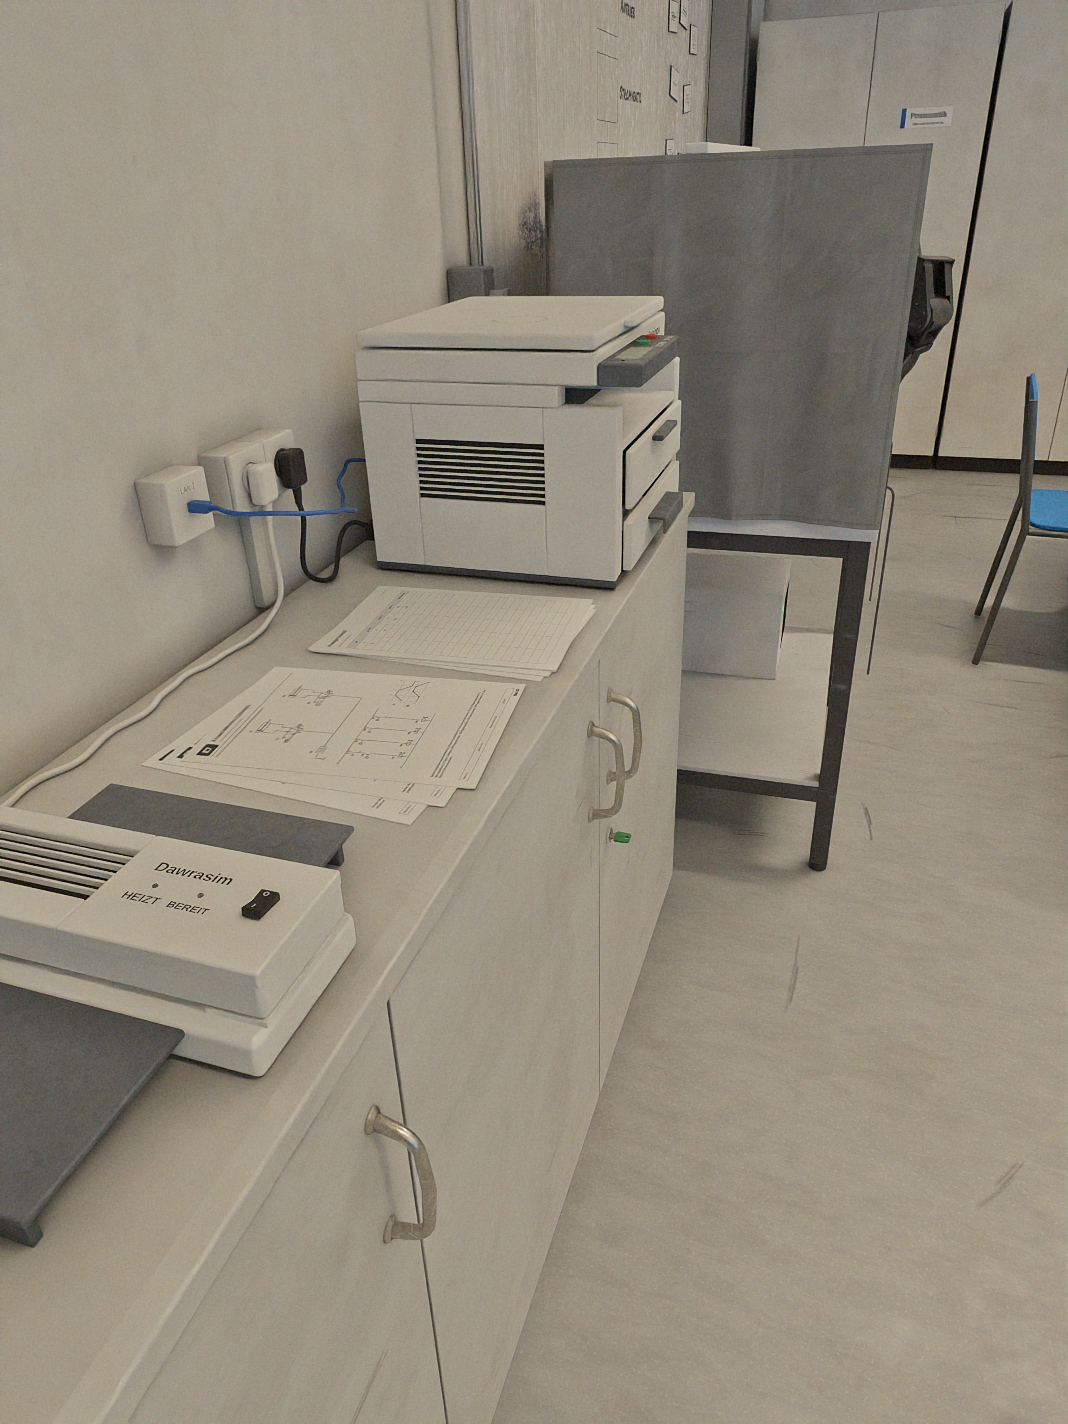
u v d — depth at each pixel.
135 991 0.637
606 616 1.233
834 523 1.795
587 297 1.504
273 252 1.245
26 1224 0.499
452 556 1.358
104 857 0.699
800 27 4.297
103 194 0.969
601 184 1.655
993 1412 1.239
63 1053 0.593
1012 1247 1.425
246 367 1.221
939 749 2.634
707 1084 1.698
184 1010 0.621
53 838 0.724
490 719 1.004
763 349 1.707
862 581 1.866
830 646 2.683
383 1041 0.727
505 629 1.197
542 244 2.133
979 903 2.085
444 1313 0.951
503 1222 1.119
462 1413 1.055
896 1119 1.622
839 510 1.781
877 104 4.336
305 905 0.639
